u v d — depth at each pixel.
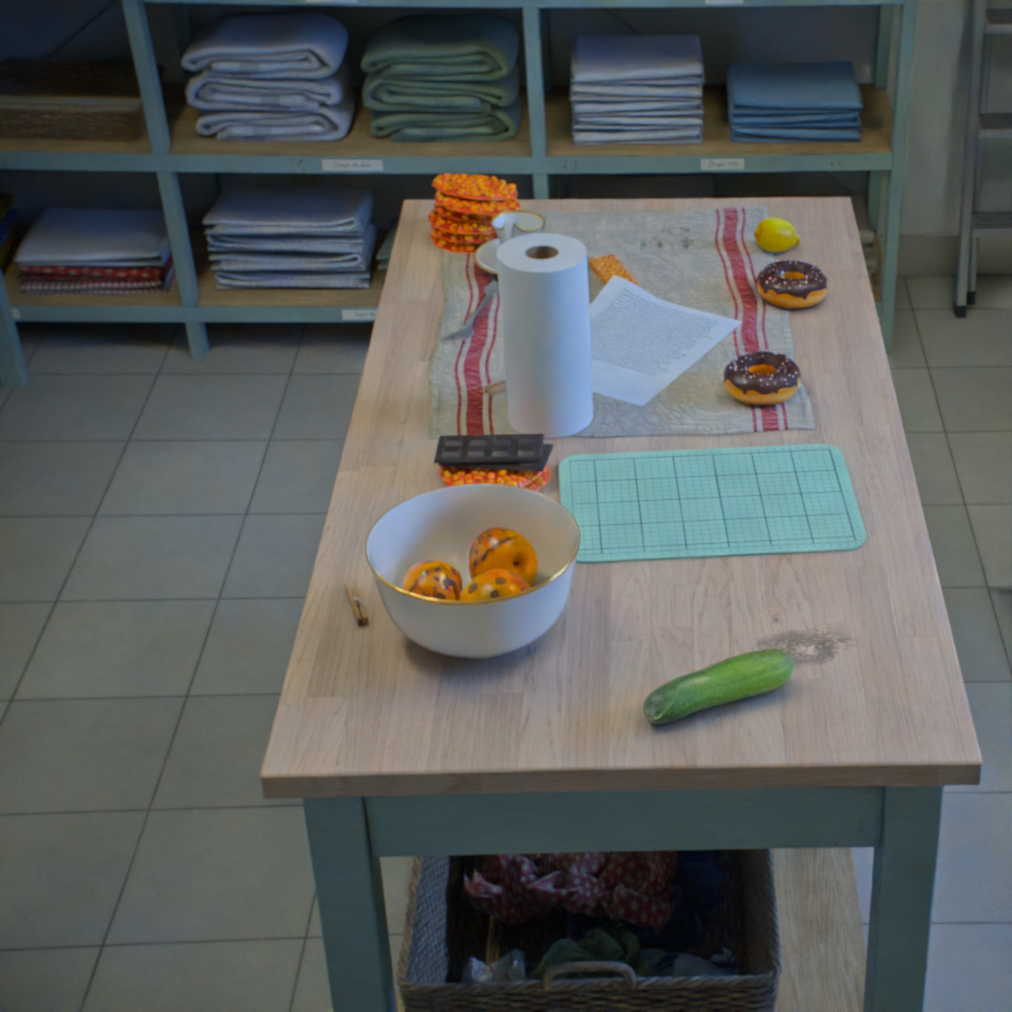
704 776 1.848
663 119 4.144
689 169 4.142
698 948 2.559
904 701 1.926
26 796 3.135
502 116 4.152
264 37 4.133
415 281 2.738
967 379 4.319
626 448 2.347
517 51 4.204
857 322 2.633
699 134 4.181
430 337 2.593
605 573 2.118
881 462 2.319
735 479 2.280
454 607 1.879
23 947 2.857
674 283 2.734
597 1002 2.203
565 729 1.888
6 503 3.873
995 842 3.034
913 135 4.568
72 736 3.260
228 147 4.135
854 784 1.859
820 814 1.935
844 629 2.029
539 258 2.305
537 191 4.165
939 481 3.951
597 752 1.858
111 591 3.617
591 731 1.885
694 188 4.452
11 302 4.307
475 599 1.927
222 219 4.304
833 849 2.729
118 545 3.747
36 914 2.913
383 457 2.328
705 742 1.871
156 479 3.952
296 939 2.861
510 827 1.933
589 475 2.288
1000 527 3.803
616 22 4.393
